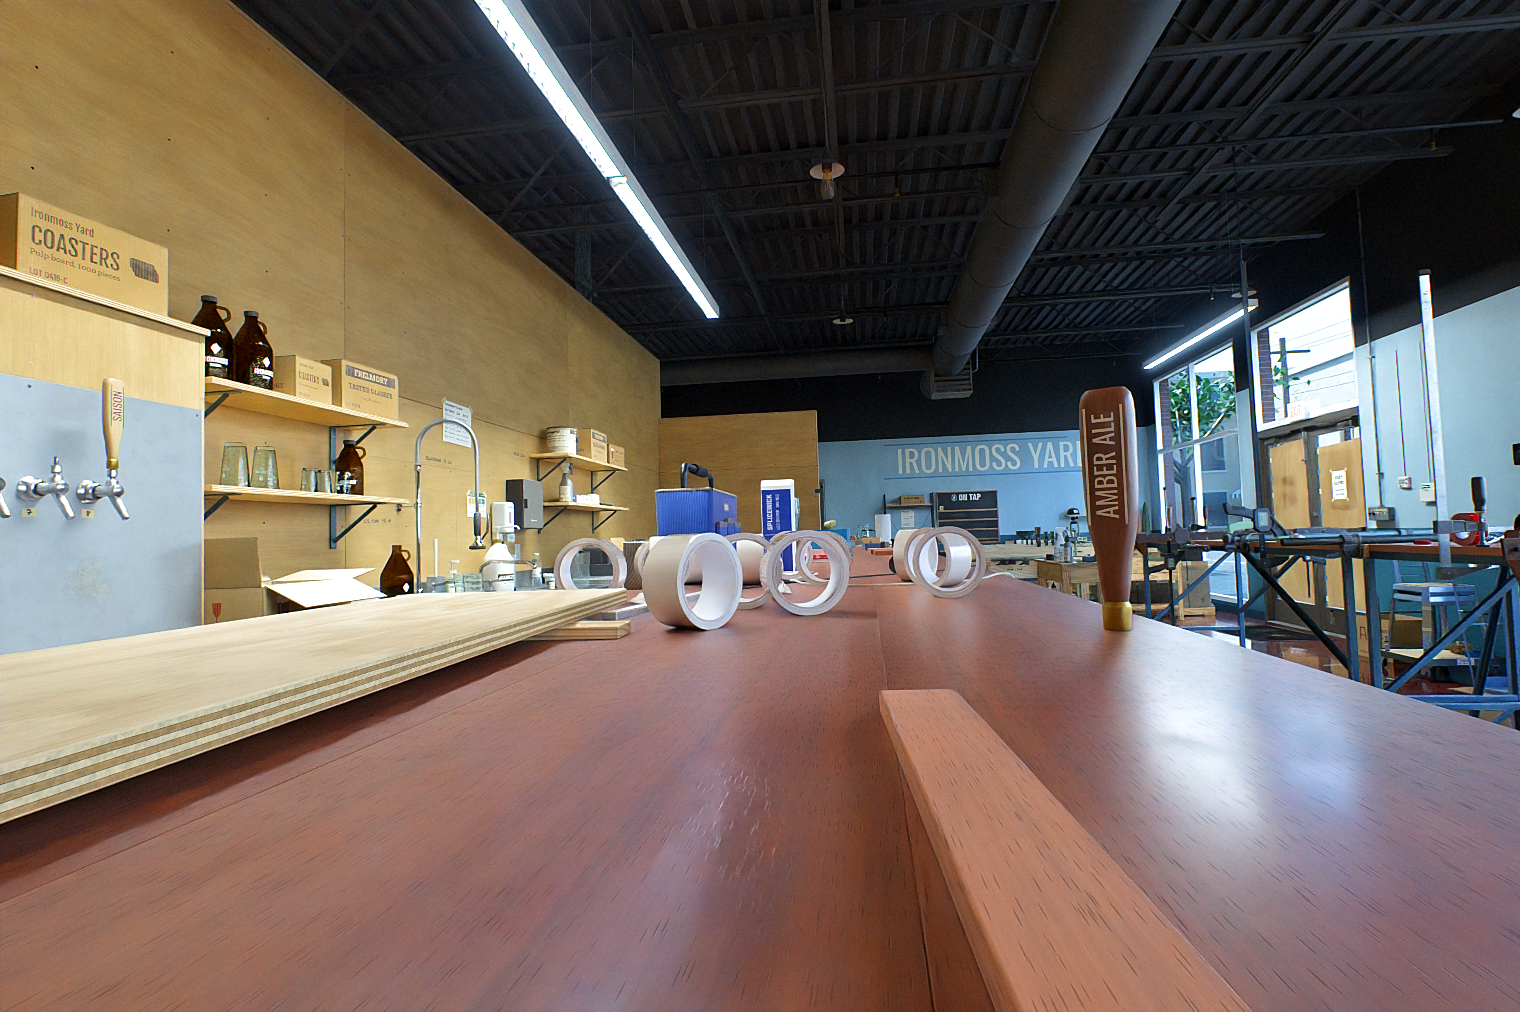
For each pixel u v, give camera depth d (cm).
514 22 258.3
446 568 385.7
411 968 15.7
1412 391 619.4
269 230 275.8
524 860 21.0
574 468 563.4
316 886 19.6
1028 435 1235.4
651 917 17.6
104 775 24.5
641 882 19.4
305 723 38.3
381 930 17.3
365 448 325.8
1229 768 26.7
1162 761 27.8
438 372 385.1
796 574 144.9
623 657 57.0
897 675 46.4
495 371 445.9
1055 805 20.9
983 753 26.0
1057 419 1230.0
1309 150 613.6
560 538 532.4
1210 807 23.1
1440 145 576.9
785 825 22.9
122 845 22.7
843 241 648.2
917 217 719.9
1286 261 795.5
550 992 14.7
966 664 49.4
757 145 580.5
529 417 489.7
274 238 278.1
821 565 212.9
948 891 18.4
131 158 222.6
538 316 509.3
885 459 1266.6
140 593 190.1
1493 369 537.4
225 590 212.1
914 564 98.9
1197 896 17.6
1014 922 14.7
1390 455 648.9
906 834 22.0
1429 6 439.5
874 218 728.4
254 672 36.5
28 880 20.3
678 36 447.1
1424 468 609.3
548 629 65.7
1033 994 12.4
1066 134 378.6
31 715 27.8
